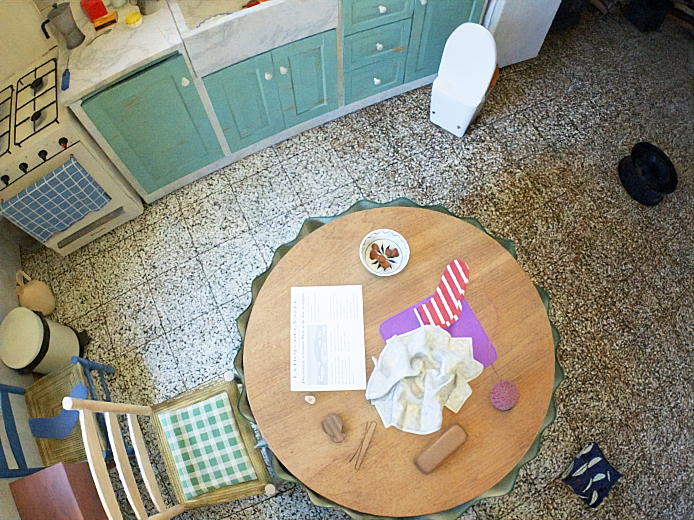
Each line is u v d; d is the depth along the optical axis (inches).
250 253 80.53
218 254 80.33
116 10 58.88
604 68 105.31
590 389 70.86
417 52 84.39
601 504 62.00
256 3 65.56
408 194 86.06
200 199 85.07
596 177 89.39
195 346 73.31
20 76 56.56
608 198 87.26
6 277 70.35
